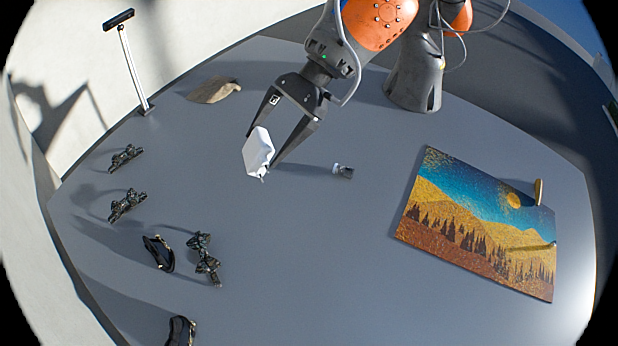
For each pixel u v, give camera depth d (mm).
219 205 618
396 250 554
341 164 715
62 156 1574
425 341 413
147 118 834
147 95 2303
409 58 798
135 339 378
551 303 404
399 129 820
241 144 753
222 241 557
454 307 456
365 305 474
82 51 1398
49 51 1068
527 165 743
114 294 435
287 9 3726
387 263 534
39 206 562
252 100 894
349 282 507
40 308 184
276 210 616
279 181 672
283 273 517
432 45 762
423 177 689
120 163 692
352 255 547
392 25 347
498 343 377
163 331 406
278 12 3576
